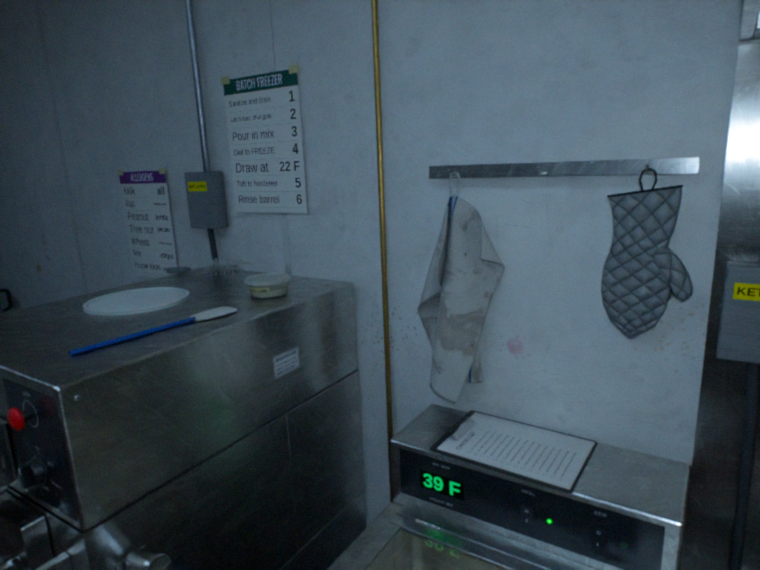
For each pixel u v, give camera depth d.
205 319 1.162
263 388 1.225
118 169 1.990
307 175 1.523
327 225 1.523
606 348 1.173
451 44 1.213
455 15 1.194
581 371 1.214
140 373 0.953
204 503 1.108
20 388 0.900
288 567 1.366
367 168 1.408
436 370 1.283
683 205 1.034
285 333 1.272
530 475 1.088
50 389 0.840
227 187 1.711
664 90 1.010
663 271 1.009
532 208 1.194
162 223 1.917
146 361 0.961
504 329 1.295
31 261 2.550
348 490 1.573
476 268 1.234
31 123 2.277
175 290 1.453
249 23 1.517
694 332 1.072
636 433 1.177
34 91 2.210
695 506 1.133
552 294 1.212
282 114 1.510
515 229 1.226
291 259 1.627
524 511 1.094
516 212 1.216
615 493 1.027
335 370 1.460
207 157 1.693
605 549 1.024
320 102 1.444
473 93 1.210
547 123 1.138
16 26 2.177
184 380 1.036
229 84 1.595
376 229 1.434
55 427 0.858
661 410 1.138
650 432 1.161
